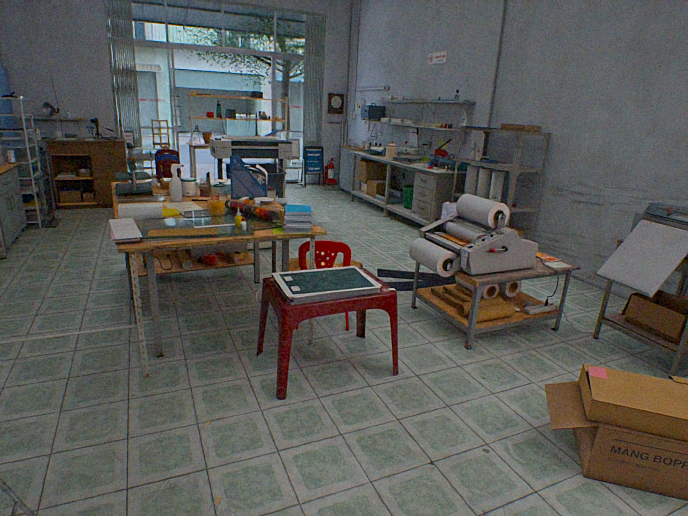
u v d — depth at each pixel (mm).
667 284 3473
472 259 2652
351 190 7287
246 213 2772
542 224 4570
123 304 3209
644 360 2817
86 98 6814
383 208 6933
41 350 2559
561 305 3099
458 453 1958
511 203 4376
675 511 1688
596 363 2756
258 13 8381
